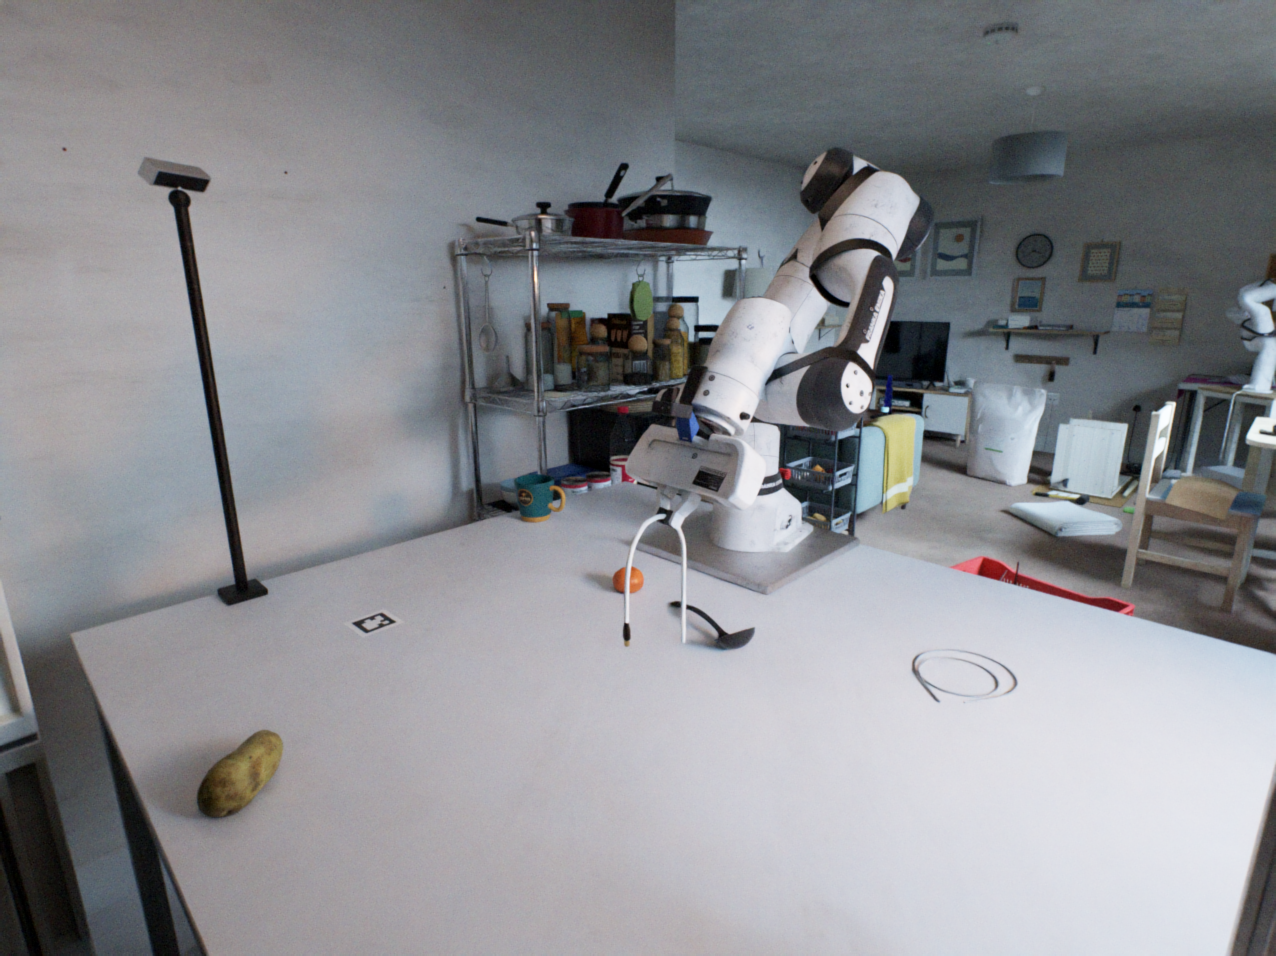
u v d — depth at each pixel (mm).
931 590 1147
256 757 679
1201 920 547
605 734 781
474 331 2008
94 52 1312
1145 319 5171
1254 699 840
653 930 542
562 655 950
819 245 981
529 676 899
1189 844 622
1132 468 5088
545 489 1473
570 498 1666
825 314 6450
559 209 2153
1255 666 912
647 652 957
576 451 2304
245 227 1543
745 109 3936
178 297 1474
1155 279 5092
